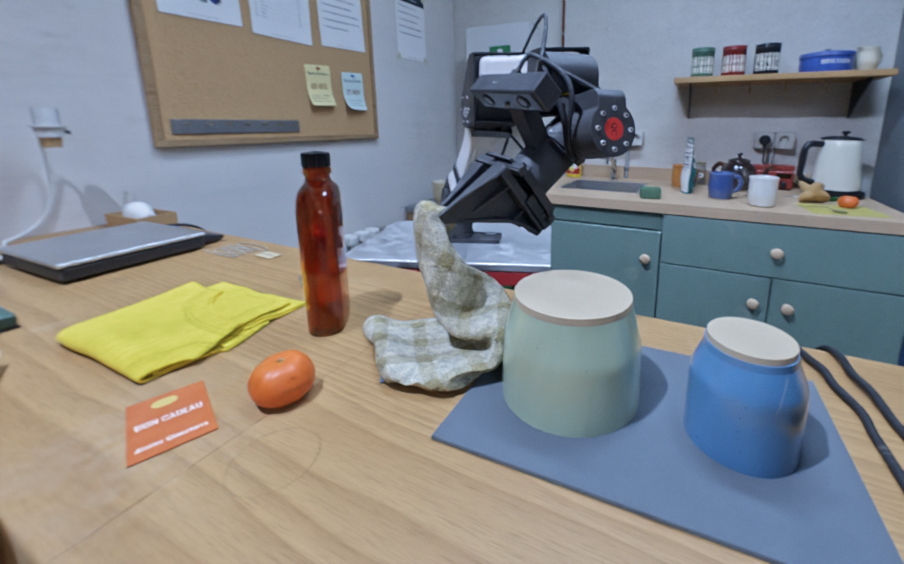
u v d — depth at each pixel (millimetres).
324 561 225
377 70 1730
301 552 229
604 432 311
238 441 309
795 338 1245
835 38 1532
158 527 243
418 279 630
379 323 457
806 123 1618
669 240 1352
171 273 653
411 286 603
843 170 1392
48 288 593
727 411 277
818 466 283
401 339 434
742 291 1285
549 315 307
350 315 512
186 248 747
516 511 254
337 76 1529
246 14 1210
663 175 1868
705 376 291
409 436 315
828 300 1189
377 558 226
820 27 1545
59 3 871
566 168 465
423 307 535
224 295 540
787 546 230
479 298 431
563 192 1545
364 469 284
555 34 1983
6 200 828
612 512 254
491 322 393
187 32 1078
